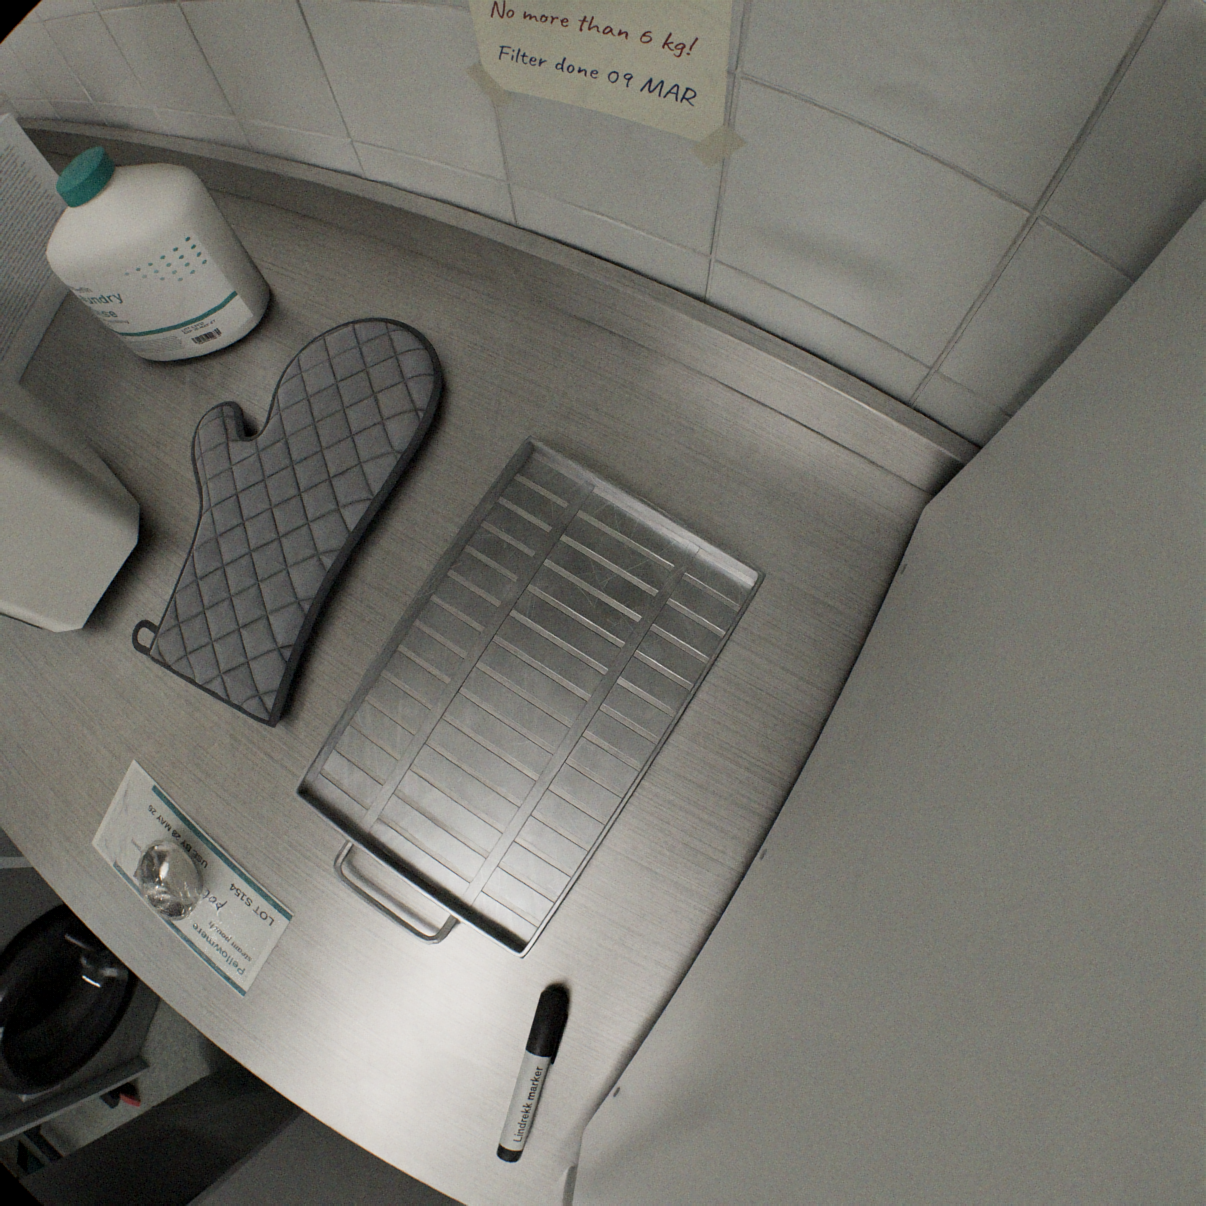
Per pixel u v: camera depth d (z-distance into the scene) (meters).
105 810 0.445
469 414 0.511
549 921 0.418
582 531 0.490
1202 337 0.149
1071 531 0.205
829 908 0.250
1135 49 0.158
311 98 0.421
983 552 0.292
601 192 0.412
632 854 0.444
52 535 0.382
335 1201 0.728
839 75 0.253
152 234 0.380
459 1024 0.417
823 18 0.227
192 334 0.494
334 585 0.484
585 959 0.429
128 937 0.423
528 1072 0.395
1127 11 0.143
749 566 0.465
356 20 0.327
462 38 0.322
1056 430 0.258
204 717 0.463
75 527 0.400
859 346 0.428
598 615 0.477
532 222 0.476
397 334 0.499
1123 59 0.164
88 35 0.387
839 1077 0.159
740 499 0.496
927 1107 0.115
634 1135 0.283
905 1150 0.110
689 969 0.427
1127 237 0.239
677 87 0.302
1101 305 0.283
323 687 0.468
